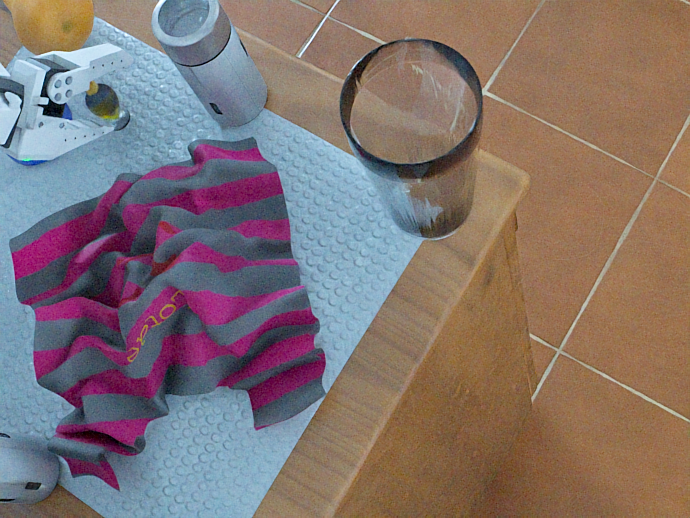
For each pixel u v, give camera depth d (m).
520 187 0.747
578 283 1.617
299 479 0.689
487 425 1.219
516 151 1.673
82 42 0.752
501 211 0.741
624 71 1.714
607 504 1.529
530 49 1.723
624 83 1.708
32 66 0.642
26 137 0.647
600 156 1.673
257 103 0.743
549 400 1.568
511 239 0.854
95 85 0.698
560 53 1.721
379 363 0.711
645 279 1.620
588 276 1.620
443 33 1.729
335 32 1.729
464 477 1.250
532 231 1.638
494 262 0.830
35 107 0.645
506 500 1.528
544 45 1.725
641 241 1.636
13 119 0.620
